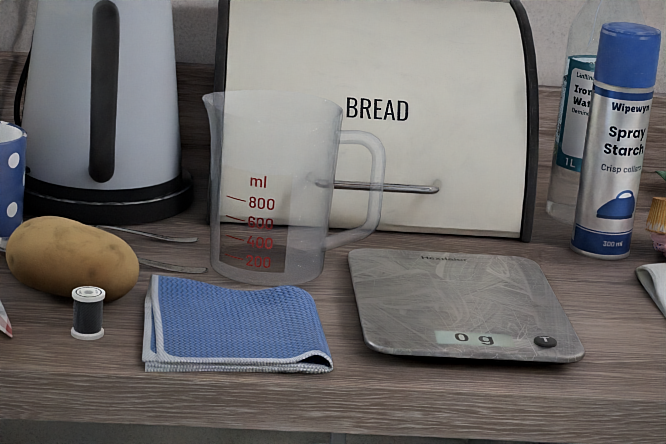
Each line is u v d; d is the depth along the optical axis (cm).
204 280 126.0
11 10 160.0
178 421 108.6
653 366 116.2
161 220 139.7
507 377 112.0
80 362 108.5
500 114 141.3
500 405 109.8
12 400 107.3
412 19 146.8
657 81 166.9
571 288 131.2
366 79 141.2
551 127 166.0
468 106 141.3
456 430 110.2
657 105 166.0
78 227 118.4
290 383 108.2
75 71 134.2
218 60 140.0
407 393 109.0
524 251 139.6
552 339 114.4
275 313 117.9
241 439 178.3
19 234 118.6
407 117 140.2
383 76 141.5
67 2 133.4
